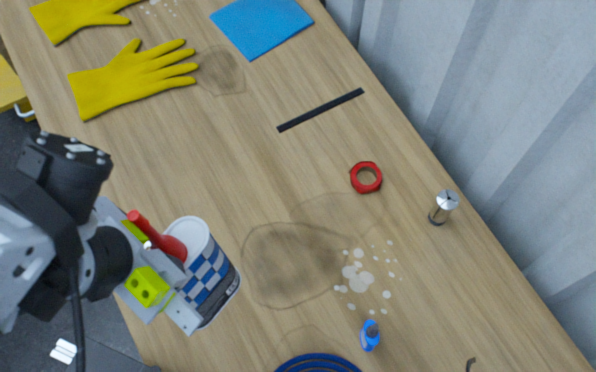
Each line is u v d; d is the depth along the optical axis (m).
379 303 0.937
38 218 0.365
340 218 0.997
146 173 1.032
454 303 0.937
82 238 0.409
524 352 0.905
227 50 1.145
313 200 1.011
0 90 1.975
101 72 1.108
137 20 1.175
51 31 1.156
